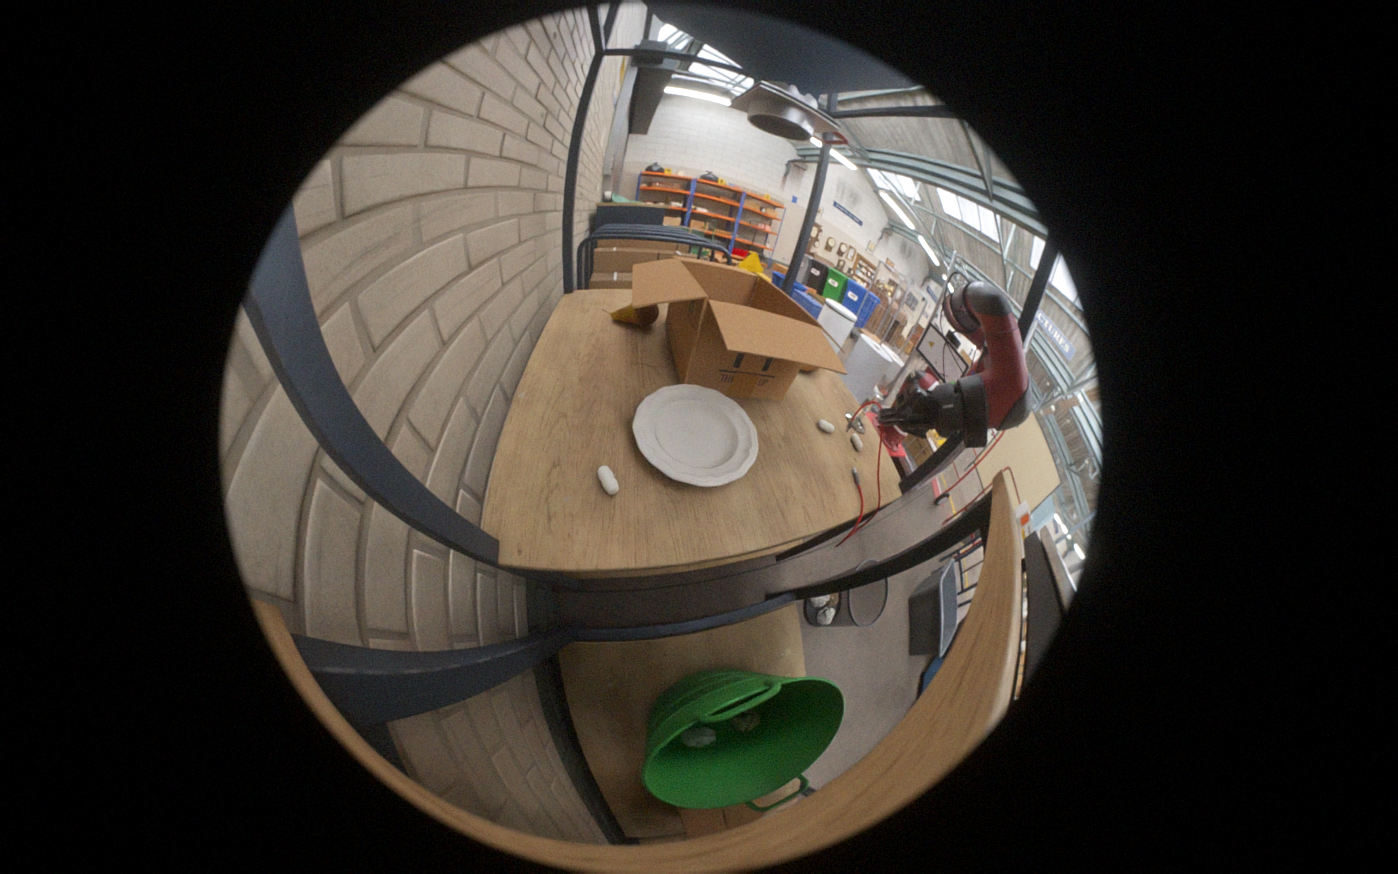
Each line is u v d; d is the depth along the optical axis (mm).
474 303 260
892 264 4079
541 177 288
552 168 311
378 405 107
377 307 73
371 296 58
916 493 1113
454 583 195
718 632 489
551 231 528
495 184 153
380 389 107
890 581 726
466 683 69
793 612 520
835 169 1880
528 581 457
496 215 217
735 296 511
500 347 389
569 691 334
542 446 315
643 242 1147
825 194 2870
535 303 547
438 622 130
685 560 251
